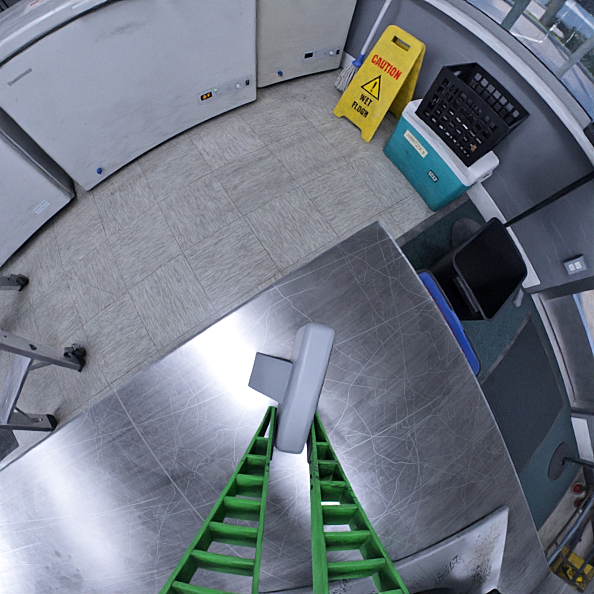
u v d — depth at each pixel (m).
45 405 0.864
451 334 0.188
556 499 1.011
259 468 0.108
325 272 0.186
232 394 0.165
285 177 1.187
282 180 1.182
